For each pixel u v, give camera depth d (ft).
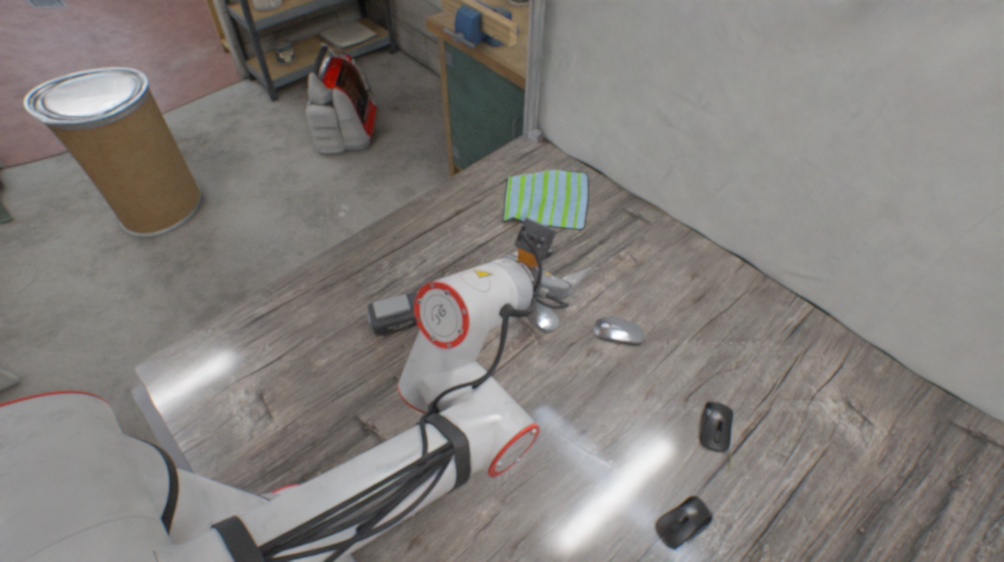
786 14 3.197
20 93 10.753
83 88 7.095
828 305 4.124
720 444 3.407
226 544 1.319
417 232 4.666
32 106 6.807
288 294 4.215
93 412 1.473
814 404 3.650
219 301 7.445
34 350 6.875
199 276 7.727
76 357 6.809
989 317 3.261
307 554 1.367
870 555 3.020
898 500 3.220
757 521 3.149
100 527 1.225
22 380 6.599
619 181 5.070
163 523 1.526
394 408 3.610
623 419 3.579
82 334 7.040
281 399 3.640
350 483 1.585
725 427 3.427
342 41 11.217
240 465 3.338
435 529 3.123
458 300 1.911
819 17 3.054
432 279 4.329
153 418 3.529
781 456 3.413
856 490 3.256
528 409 3.615
